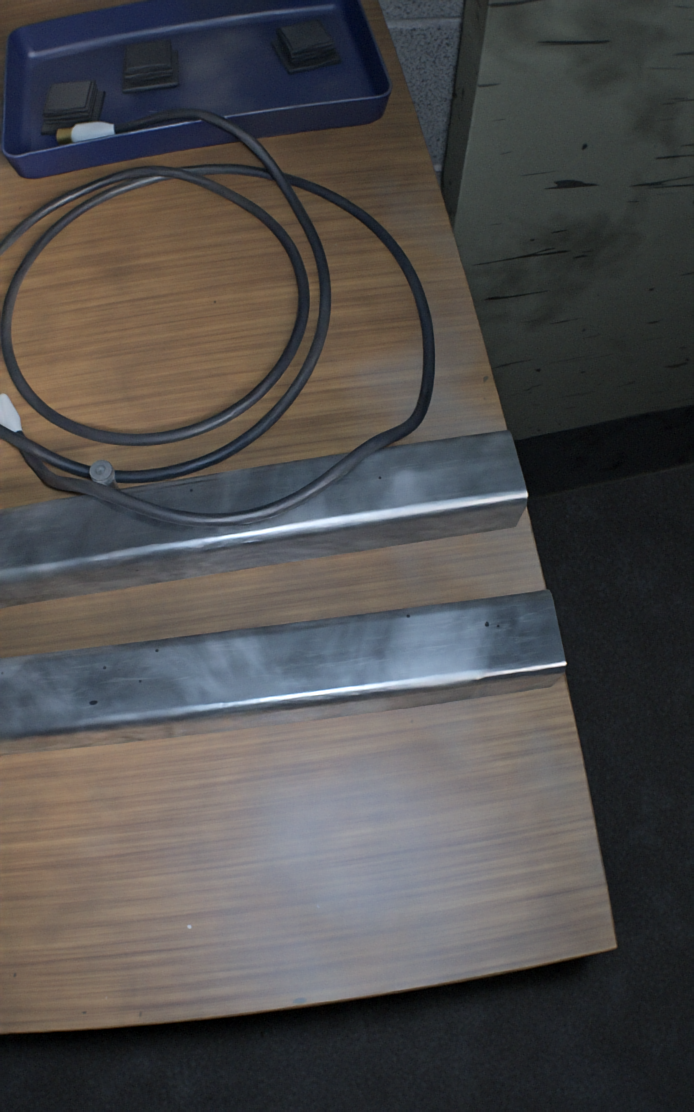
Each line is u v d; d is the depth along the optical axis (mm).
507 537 456
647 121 686
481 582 448
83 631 442
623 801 1286
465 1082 1159
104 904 399
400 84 564
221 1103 1153
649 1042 1167
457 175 730
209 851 407
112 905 399
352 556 453
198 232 522
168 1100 1155
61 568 414
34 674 396
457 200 749
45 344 497
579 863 403
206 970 390
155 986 387
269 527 418
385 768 419
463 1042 1178
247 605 446
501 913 396
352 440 474
